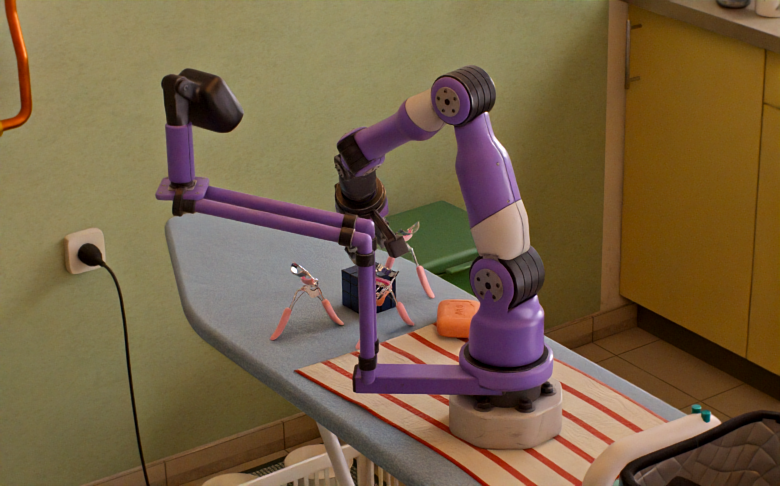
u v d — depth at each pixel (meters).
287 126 3.792
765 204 4.020
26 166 3.464
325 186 3.901
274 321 2.639
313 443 4.089
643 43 4.227
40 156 3.475
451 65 3.992
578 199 4.352
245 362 2.544
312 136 3.837
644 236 4.400
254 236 2.928
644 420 2.346
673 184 4.264
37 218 3.516
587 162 4.330
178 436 3.890
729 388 4.293
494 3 4.005
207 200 2.218
